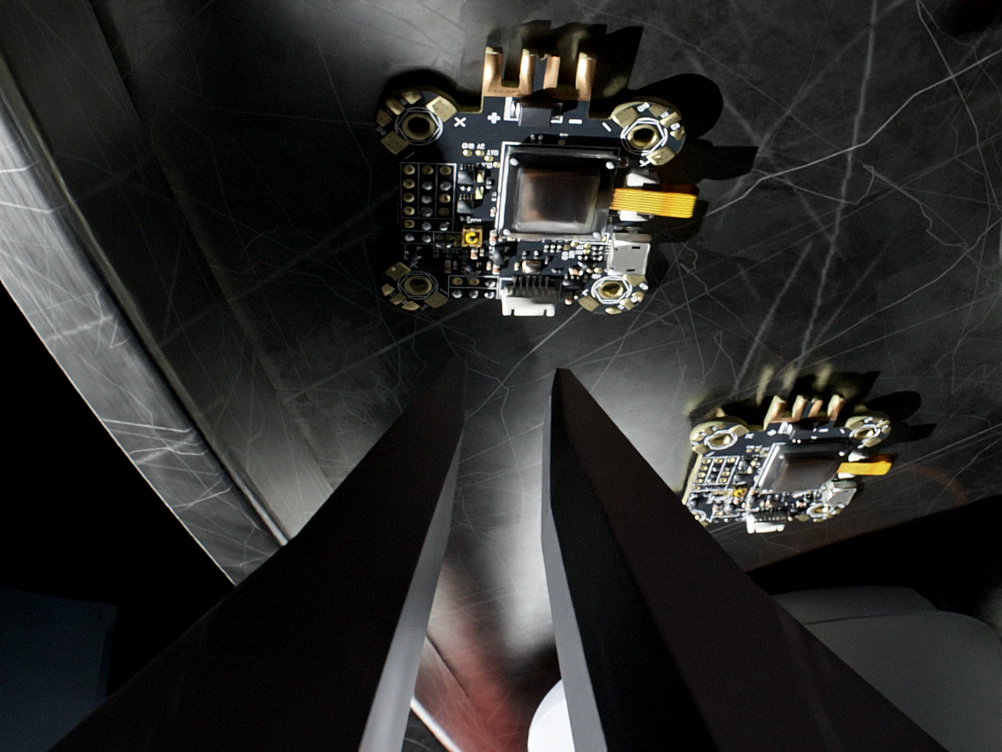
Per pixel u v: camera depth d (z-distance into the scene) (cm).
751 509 20.3
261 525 14.0
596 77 12.3
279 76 11.3
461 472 18.0
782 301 16.0
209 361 12.6
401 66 11.6
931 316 17.0
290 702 5.0
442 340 15.3
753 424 18.1
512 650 24.4
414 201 12.9
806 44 12.4
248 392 13.9
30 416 128.3
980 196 15.0
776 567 23.2
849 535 22.6
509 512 19.3
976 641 23.1
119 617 172.9
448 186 12.7
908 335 17.3
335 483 17.7
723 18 12.0
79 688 156.2
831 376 17.8
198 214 12.6
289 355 15.0
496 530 19.8
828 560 23.4
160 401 11.5
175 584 169.6
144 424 11.7
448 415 9.0
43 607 164.4
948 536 23.8
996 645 24.2
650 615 6.8
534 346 15.8
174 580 168.4
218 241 13.0
